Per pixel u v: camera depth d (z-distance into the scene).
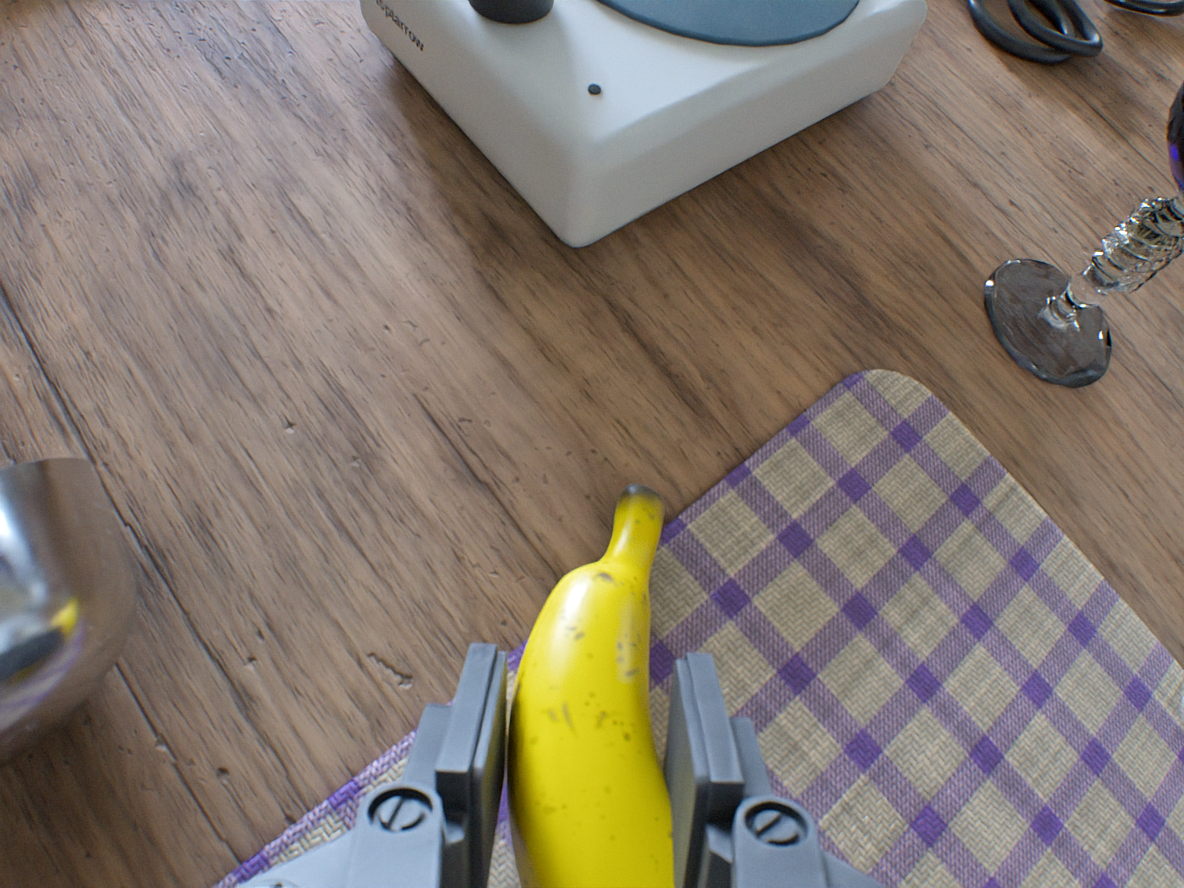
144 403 0.192
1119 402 0.240
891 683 0.190
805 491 0.208
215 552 0.180
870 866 0.172
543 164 0.204
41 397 0.188
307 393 0.200
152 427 0.190
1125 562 0.217
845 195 0.255
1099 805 0.185
